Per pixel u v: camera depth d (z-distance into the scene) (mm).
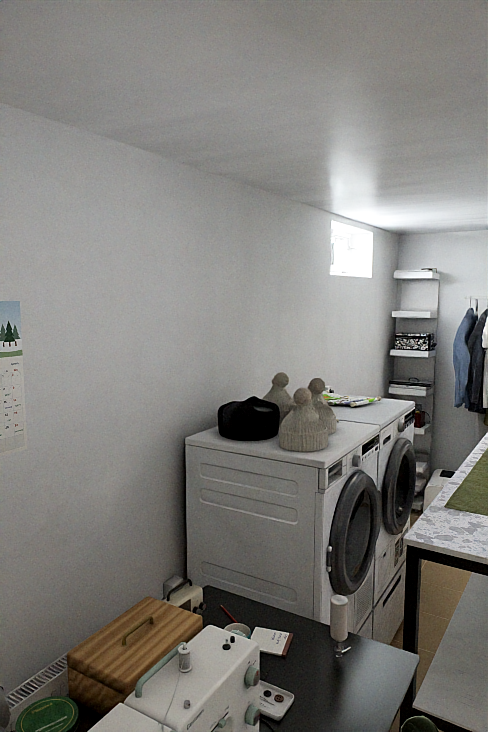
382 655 1595
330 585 1968
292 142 1797
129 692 1319
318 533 1874
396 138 1751
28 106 1453
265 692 1438
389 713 1374
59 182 1603
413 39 1071
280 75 1247
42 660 1667
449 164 2102
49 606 1677
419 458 4549
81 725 1336
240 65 1192
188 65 1192
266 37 1062
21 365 1528
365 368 4089
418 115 1526
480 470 2754
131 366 1917
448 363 4503
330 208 3180
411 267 4573
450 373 4503
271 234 2717
